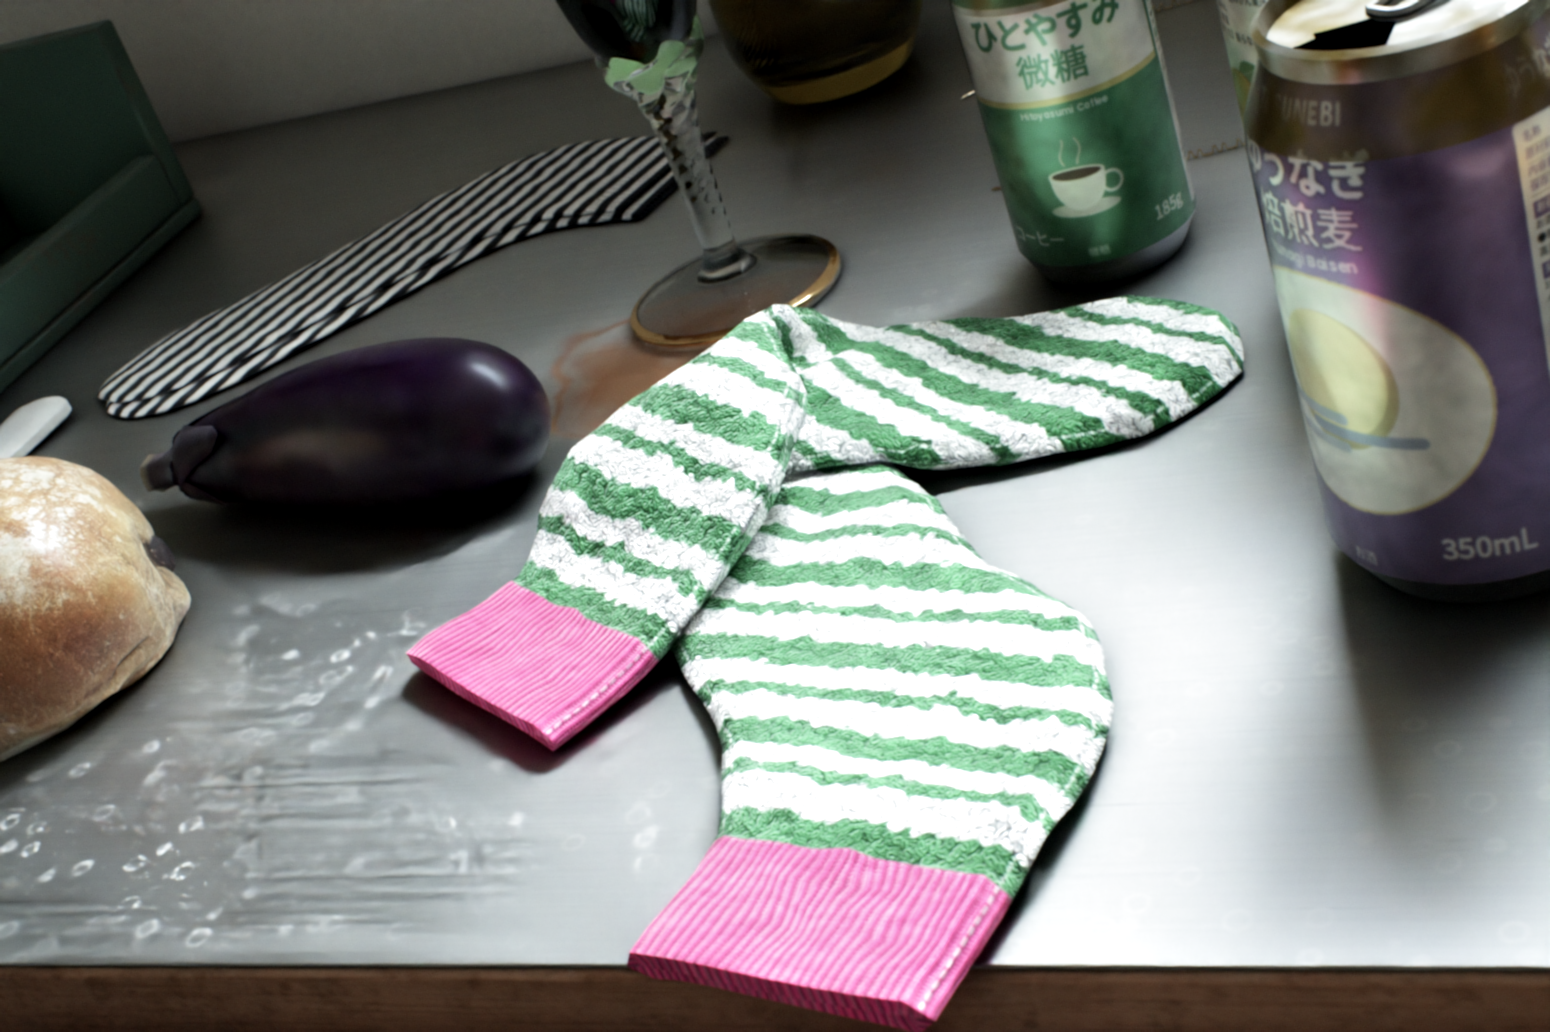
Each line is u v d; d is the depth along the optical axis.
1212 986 0.385
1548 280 0.403
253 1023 0.485
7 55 0.919
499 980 0.448
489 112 0.942
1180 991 0.389
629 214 0.780
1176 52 0.752
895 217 0.708
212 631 0.612
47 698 0.573
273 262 0.864
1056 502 0.530
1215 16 0.769
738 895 0.428
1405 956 0.372
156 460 0.684
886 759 0.448
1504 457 0.419
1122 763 0.439
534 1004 0.449
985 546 0.523
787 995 0.406
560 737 0.501
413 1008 0.463
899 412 0.565
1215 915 0.394
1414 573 0.441
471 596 0.582
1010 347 0.586
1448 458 0.421
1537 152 0.391
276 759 0.543
